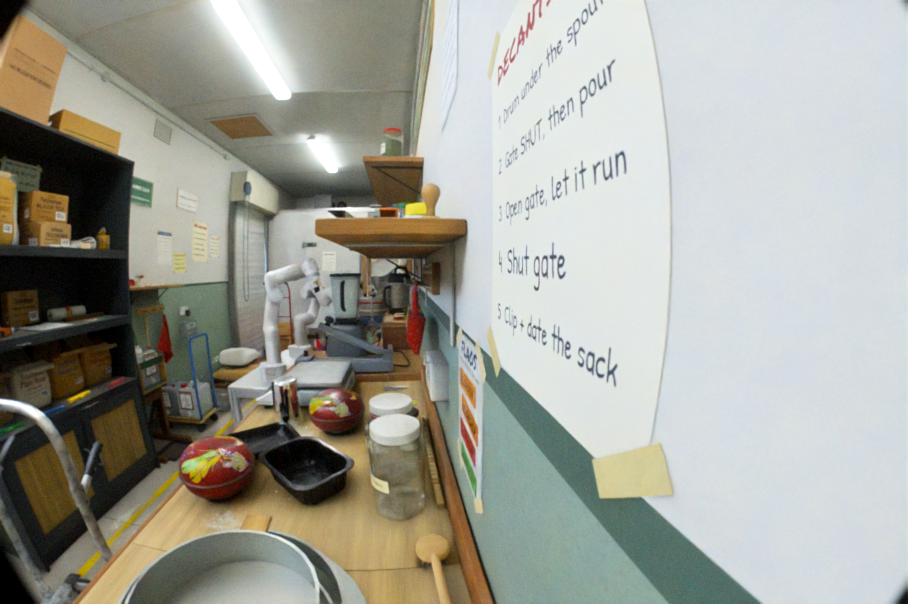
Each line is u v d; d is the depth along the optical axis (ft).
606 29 0.351
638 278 0.352
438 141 2.469
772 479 0.172
